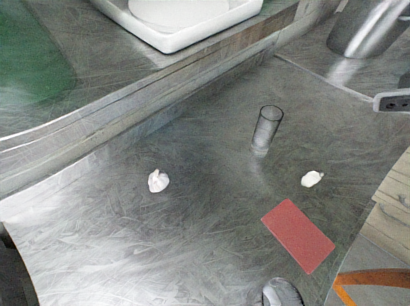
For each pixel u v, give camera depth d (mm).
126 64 267
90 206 547
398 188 1013
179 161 638
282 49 1031
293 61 971
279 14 382
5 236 580
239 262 482
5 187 497
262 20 356
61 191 569
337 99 836
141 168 619
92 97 228
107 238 503
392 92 228
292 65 973
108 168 616
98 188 578
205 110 775
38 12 320
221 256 488
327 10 1195
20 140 199
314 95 846
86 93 231
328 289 504
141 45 295
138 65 266
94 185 582
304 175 624
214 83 792
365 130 741
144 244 498
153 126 687
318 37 1111
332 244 504
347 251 553
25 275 627
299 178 618
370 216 1215
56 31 301
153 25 311
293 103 813
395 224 1149
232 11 316
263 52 921
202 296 442
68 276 460
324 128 740
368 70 937
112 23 329
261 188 594
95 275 460
